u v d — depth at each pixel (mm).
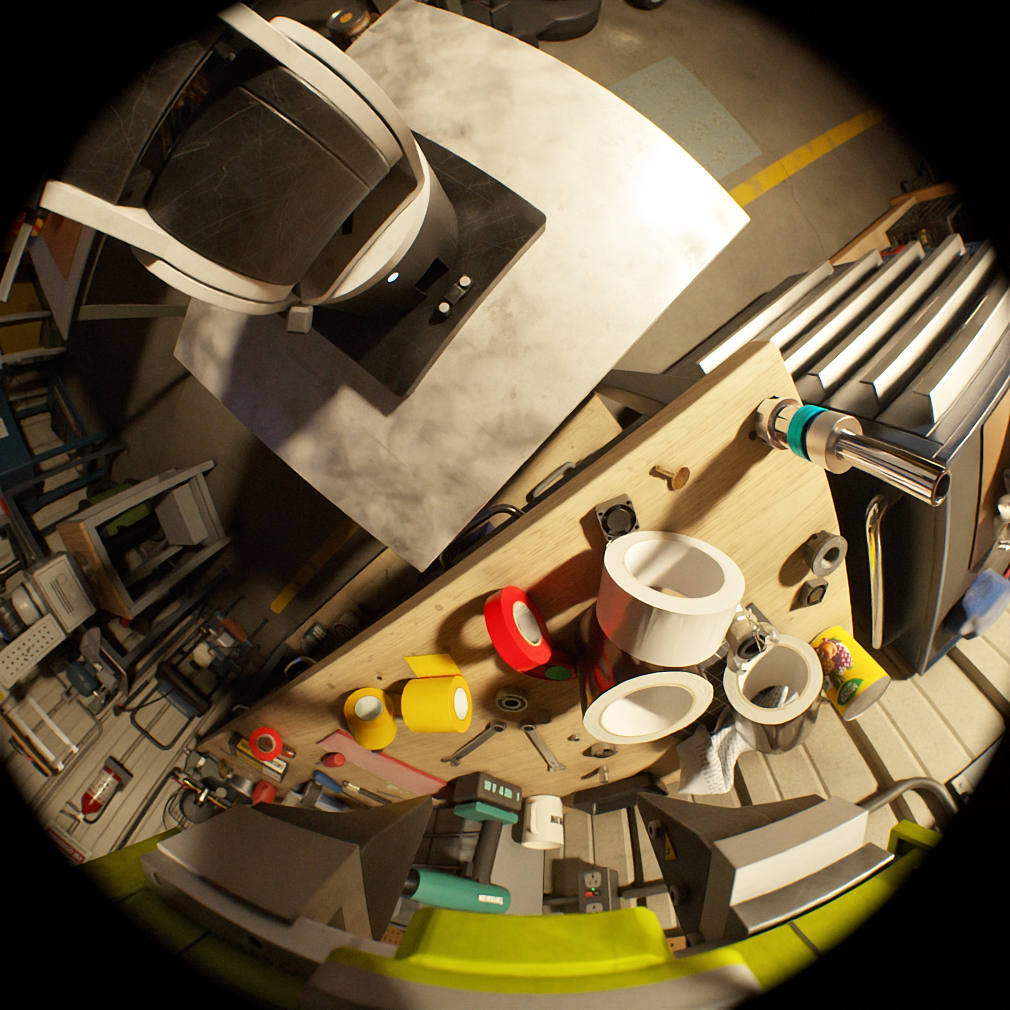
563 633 325
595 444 976
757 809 51
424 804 91
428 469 233
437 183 114
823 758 310
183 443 1306
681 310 915
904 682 273
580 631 298
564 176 147
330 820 61
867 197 546
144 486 1154
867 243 558
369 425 224
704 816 57
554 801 502
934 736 178
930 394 154
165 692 1215
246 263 59
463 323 188
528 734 413
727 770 335
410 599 365
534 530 280
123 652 1155
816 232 688
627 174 141
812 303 430
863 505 297
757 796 348
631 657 224
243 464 1313
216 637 1432
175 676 1137
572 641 328
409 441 227
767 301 690
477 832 486
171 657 1240
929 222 324
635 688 212
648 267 165
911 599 245
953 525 164
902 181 427
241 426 1237
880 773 222
